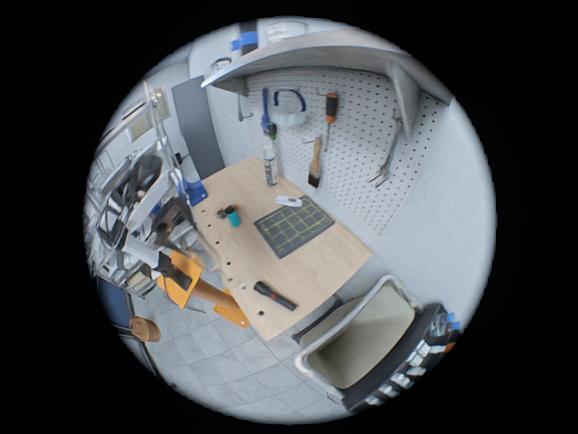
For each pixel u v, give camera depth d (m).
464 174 0.154
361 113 0.310
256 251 0.627
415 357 0.214
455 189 0.198
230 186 0.877
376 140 0.329
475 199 0.142
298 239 0.653
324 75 0.293
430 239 0.331
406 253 0.445
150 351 0.647
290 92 0.441
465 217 0.188
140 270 1.004
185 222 1.186
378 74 0.186
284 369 0.857
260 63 0.209
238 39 0.189
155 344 0.755
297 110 0.484
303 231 0.675
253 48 0.218
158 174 0.212
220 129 1.489
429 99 0.125
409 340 0.276
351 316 0.407
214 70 0.389
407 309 0.418
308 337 0.644
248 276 0.563
